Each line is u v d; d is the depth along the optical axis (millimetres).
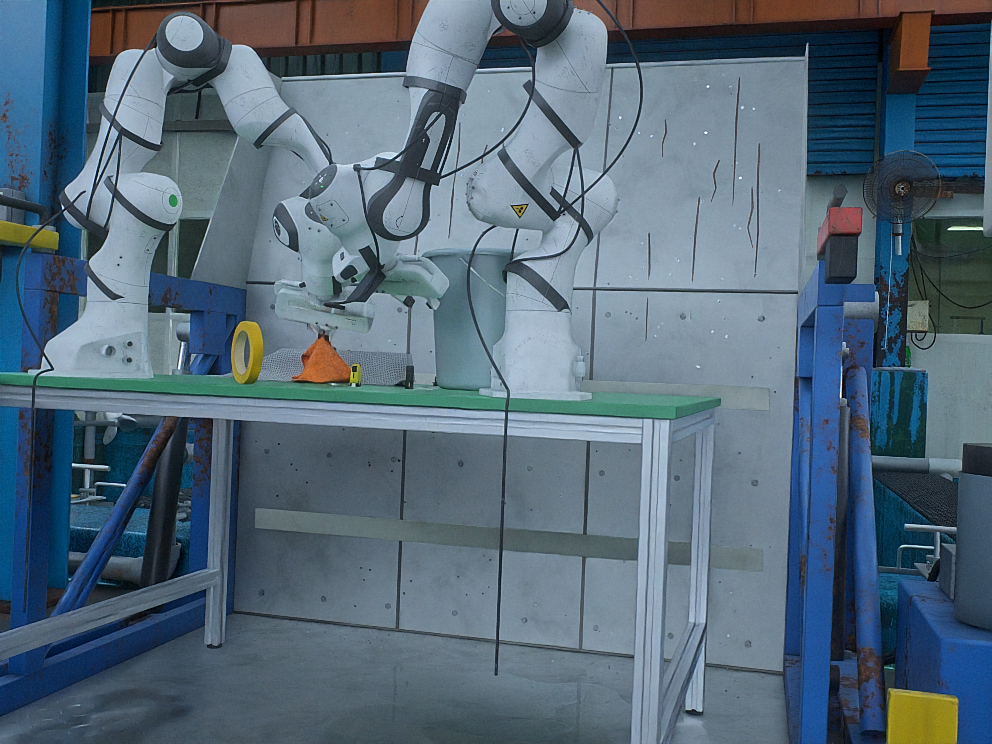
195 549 3063
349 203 1643
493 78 2950
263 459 2942
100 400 1730
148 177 1831
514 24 1429
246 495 2955
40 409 2126
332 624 2872
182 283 2632
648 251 2686
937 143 7858
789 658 2477
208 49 1875
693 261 2646
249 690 2268
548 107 1525
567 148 1562
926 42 7027
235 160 2873
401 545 2826
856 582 2172
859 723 2036
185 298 2649
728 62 2777
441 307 1928
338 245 1905
